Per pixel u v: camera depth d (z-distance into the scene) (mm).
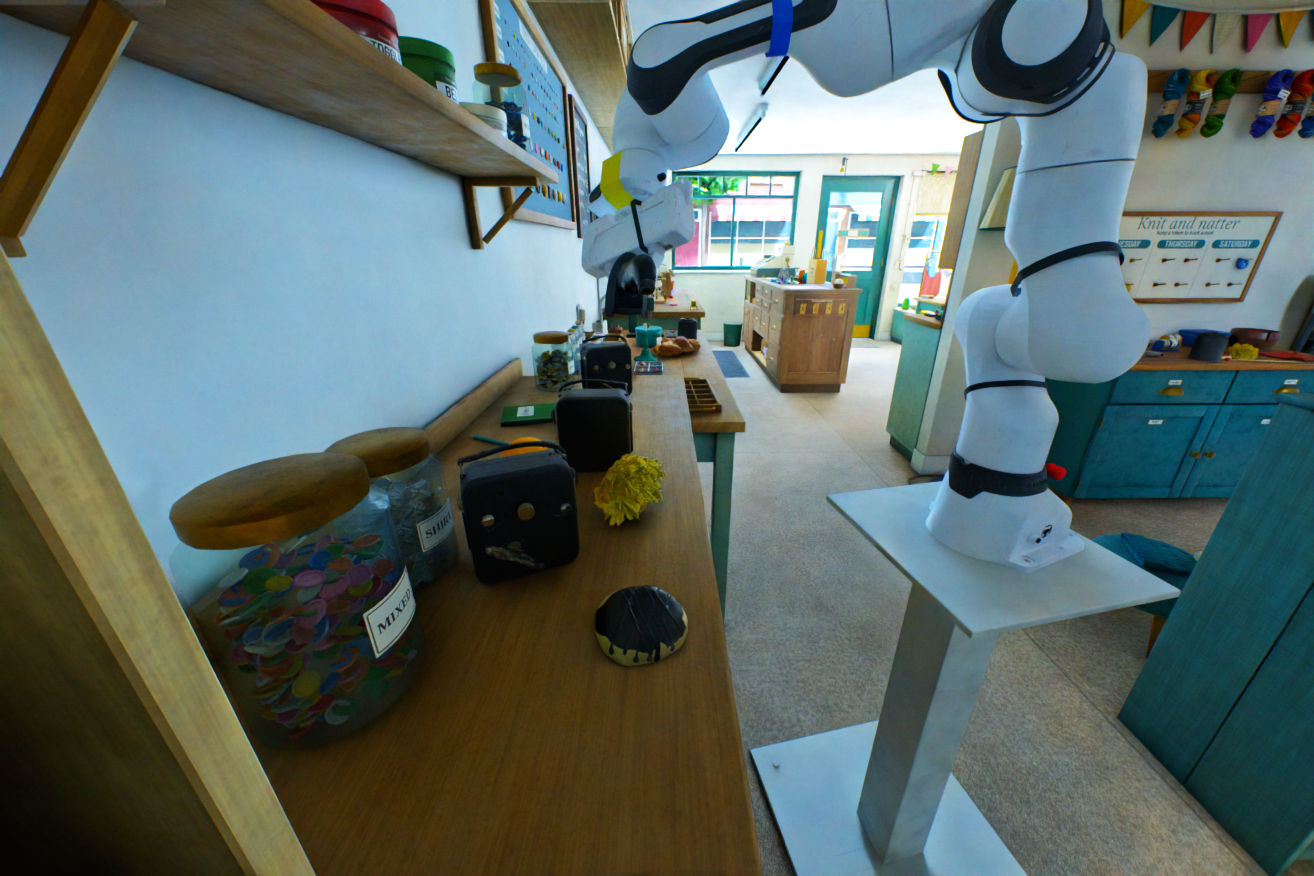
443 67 544
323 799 270
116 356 317
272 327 444
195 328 371
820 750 1206
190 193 367
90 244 303
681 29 553
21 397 102
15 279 101
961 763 1187
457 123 494
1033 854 1010
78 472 112
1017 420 622
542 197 1408
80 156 298
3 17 263
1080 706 1334
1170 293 2309
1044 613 584
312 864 242
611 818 261
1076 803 1102
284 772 284
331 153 524
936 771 890
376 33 409
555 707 324
